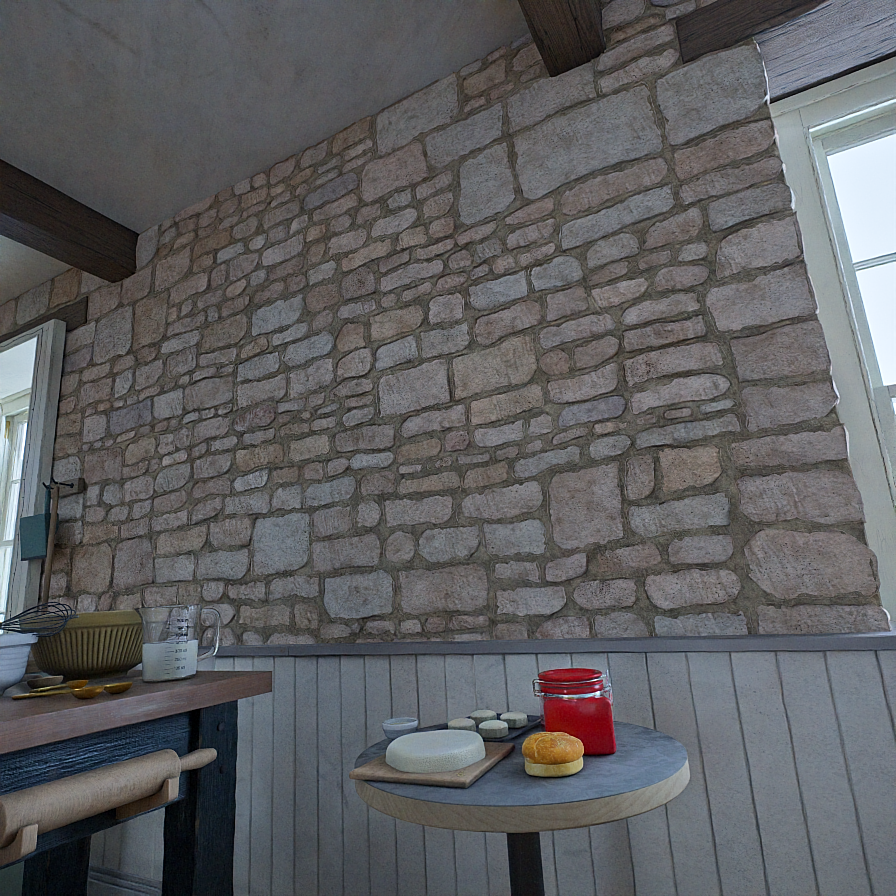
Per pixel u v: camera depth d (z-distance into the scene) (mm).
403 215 2161
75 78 2108
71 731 841
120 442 2737
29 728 795
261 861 1873
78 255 2758
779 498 1420
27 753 832
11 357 3369
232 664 2083
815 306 1462
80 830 876
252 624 2148
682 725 1381
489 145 2030
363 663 1828
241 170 2599
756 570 1418
